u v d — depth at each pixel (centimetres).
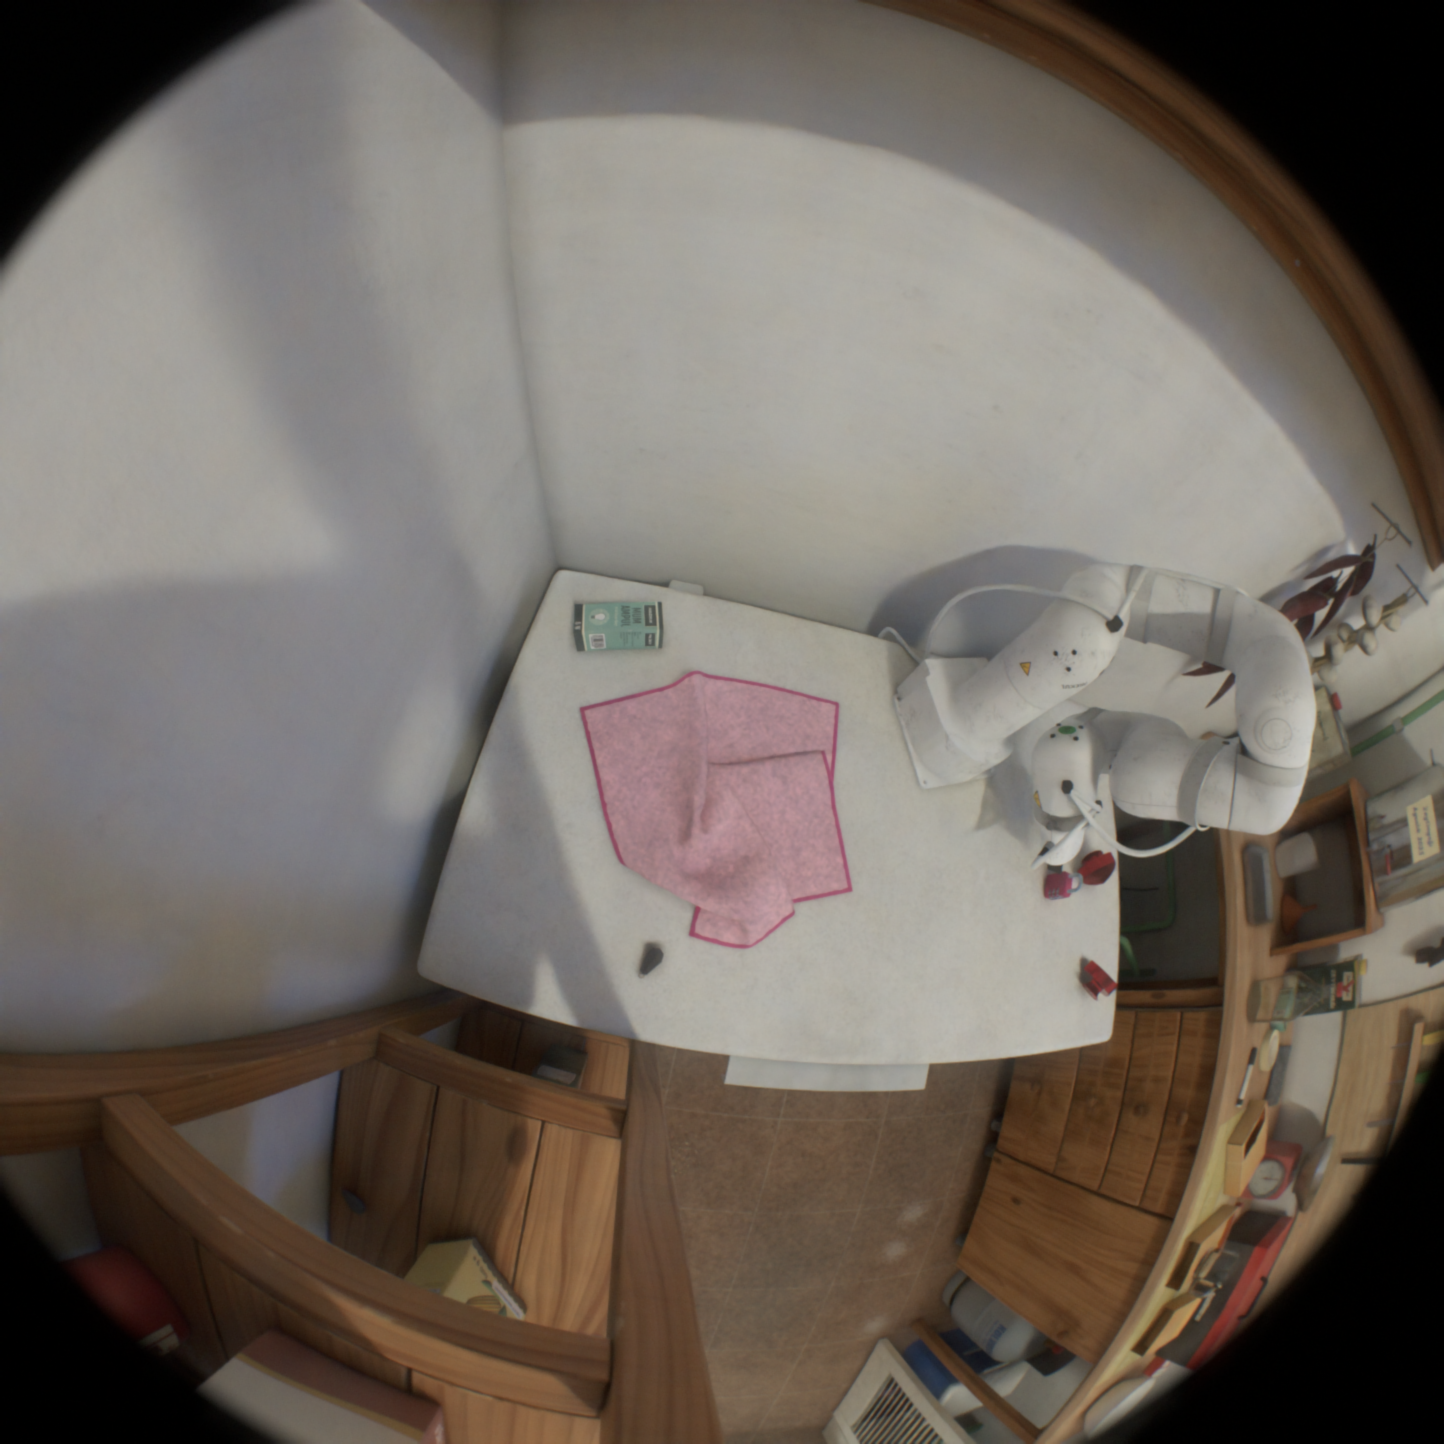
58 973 6.3
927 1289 68.3
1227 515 28.7
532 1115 31.1
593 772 49.8
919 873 47.9
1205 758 24.3
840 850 48.3
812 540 57.7
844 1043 39.9
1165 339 18.2
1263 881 48.9
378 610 31.7
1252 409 16.8
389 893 40.1
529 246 27.7
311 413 18.4
